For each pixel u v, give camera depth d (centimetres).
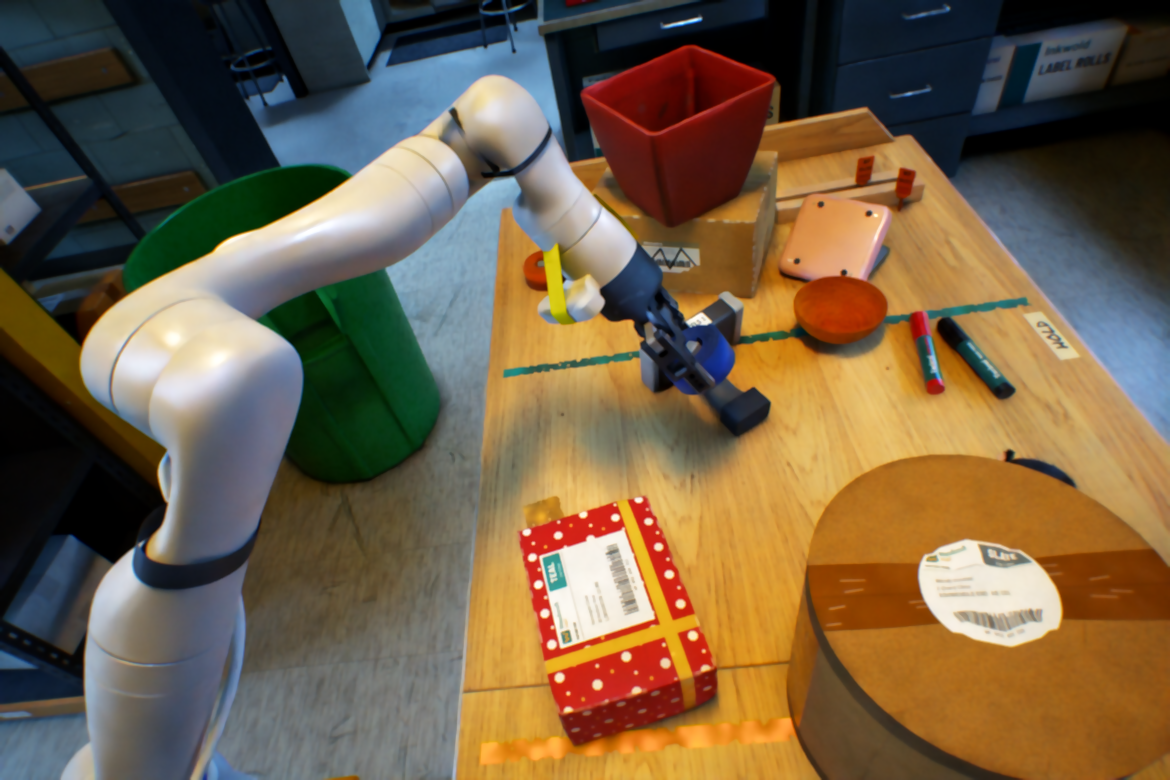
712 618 68.4
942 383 80.7
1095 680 37.6
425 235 49.7
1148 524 66.5
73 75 263.4
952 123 221.2
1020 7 256.1
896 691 39.1
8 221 160.2
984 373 81.0
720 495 78.1
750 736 60.4
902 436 78.8
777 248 107.3
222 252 41.8
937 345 87.3
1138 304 194.1
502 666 69.1
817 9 204.3
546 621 62.1
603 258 59.9
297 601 179.6
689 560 73.2
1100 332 189.8
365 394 182.4
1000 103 243.8
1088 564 42.0
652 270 62.8
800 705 54.7
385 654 164.4
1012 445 75.3
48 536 149.0
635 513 68.3
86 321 183.7
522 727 64.7
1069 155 248.1
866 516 47.0
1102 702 36.9
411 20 506.3
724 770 59.0
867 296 90.8
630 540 66.2
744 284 98.7
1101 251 211.4
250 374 36.5
